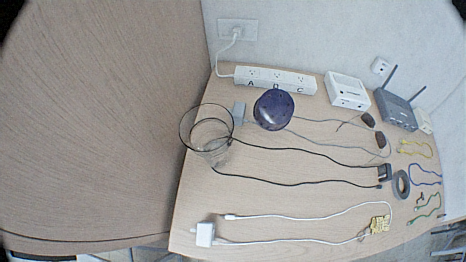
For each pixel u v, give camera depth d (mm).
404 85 388
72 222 88
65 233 73
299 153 377
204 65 472
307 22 336
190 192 341
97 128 132
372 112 436
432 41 146
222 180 352
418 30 163
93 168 129
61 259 476
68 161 93
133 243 197
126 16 122
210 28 402
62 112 81
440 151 345
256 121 396
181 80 336
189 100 405
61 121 81
